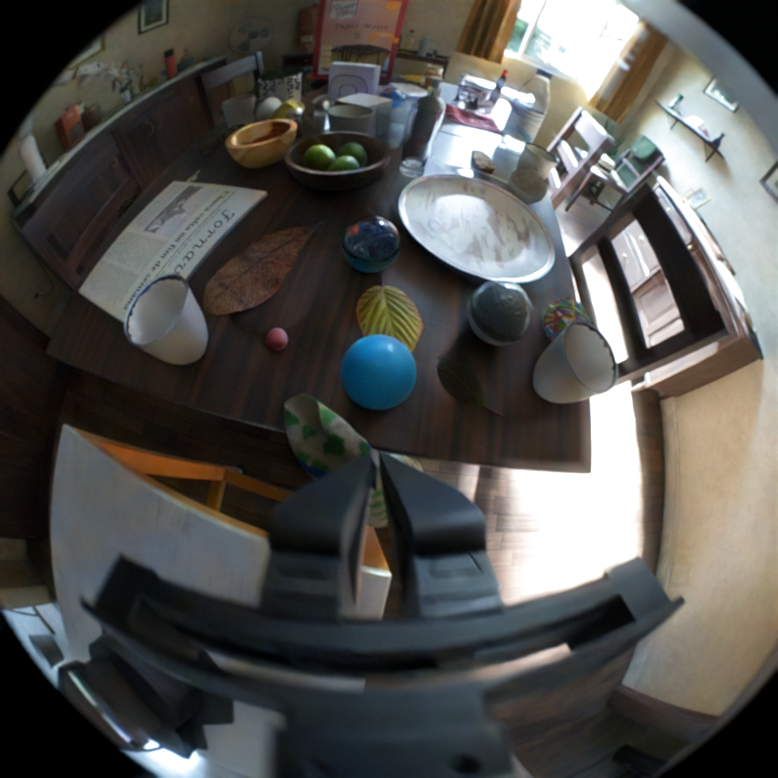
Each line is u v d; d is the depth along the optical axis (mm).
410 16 945
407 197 386
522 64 1255
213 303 290
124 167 350
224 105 362
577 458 313
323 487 85
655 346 400
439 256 349
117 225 310
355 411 288
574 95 1383
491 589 54
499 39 1022
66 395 763
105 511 180
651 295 1216
